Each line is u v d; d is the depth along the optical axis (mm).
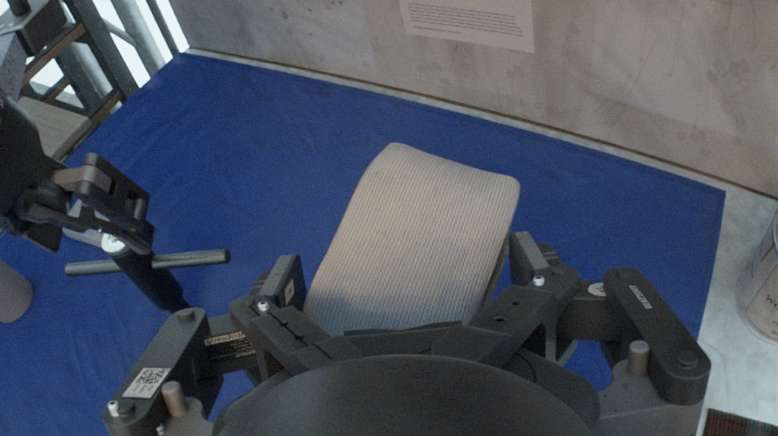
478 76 592
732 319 413
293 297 189
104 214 295
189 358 141
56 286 564
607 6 444
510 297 136
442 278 189
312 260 530
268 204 586
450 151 590
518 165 562
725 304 424
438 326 141
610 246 483
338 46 668
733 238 462
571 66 516
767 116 423
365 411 67
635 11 432
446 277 189
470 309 183
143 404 115
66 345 511
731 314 416
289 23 679
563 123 578
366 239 199
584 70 511
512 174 556
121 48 1771
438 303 182
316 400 72
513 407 71
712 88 441
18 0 266
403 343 133
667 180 517
